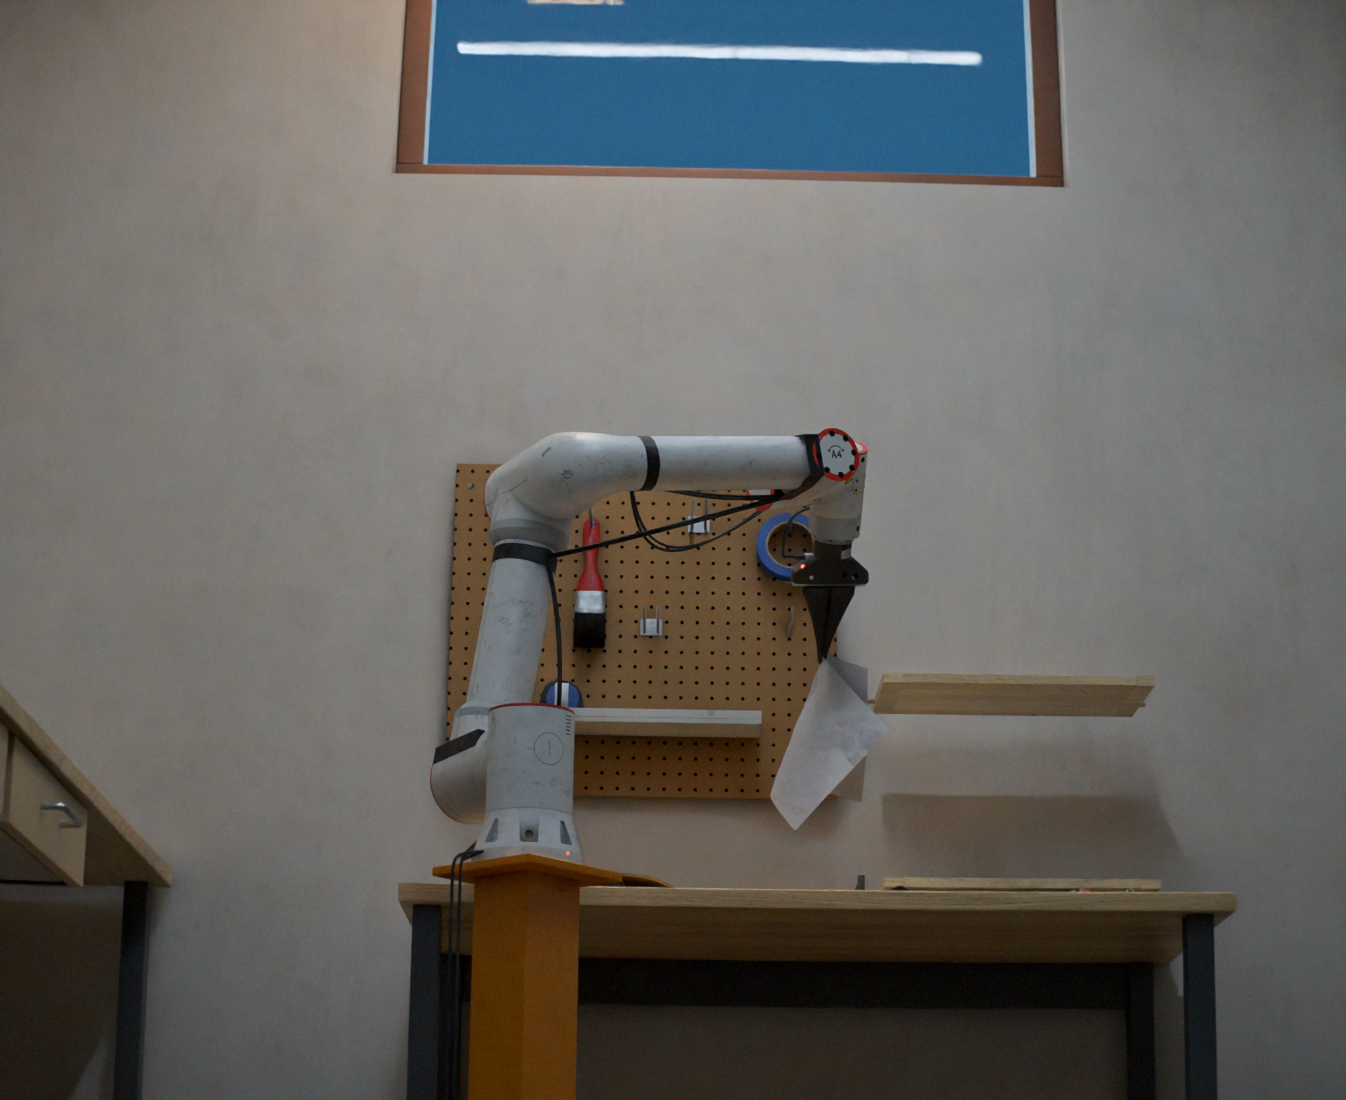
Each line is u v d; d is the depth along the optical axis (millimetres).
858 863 4409
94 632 4500
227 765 4438
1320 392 4662
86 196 4732
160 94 4792
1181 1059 4321
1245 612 4544
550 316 4678
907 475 4604
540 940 3498
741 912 3859
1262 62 4848
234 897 4374
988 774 4456
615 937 4097
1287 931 4385
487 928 3530
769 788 4419
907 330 4681
